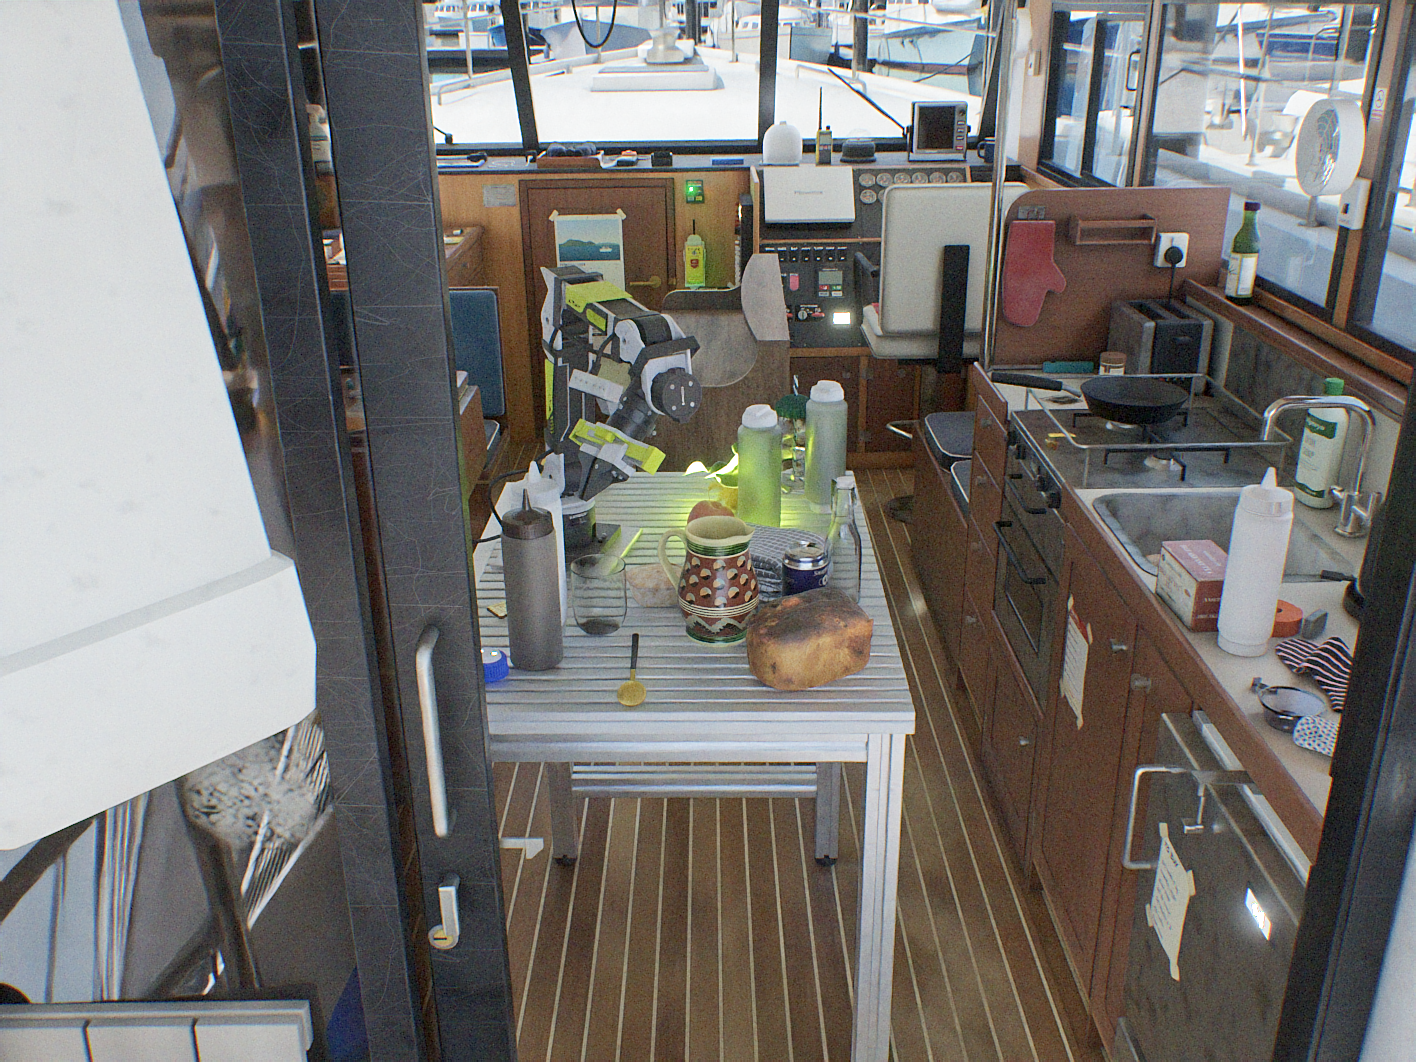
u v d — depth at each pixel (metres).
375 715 1.049
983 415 3.071
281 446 0.956
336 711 1.044
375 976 1.149
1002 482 2.877
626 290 5.199
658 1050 2.285
